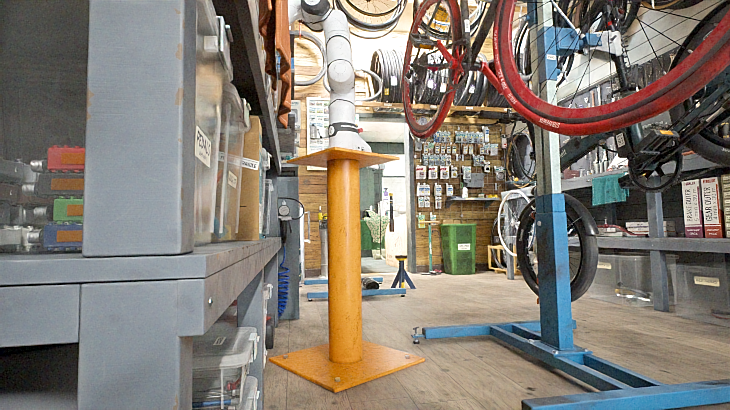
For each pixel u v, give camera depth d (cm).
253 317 110.4
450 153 500.5
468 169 492.6
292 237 241.7
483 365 150.6
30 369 38.6
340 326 153.1
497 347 173.4
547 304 150.7
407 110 216.2
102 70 30.2
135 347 29.3
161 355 29.6
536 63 158.1
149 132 30.5
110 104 30.1
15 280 28.2
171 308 29.9
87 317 28.9
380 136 814.0
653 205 246.5
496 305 270.6
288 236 241.3
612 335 189.6
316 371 143.8
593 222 170.5
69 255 34.1
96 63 30.2
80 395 28.4
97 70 30.1
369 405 117.6
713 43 72.2
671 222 258.6
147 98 30.7
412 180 494.3
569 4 402.7
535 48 158.7
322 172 476.2
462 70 147.3
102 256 29.4
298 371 144.2
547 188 151.7
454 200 476.9
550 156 149.9
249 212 101.8
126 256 29.8
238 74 102.3
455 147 495.3
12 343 28.1
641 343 175.6
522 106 110.0
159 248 30.1
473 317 234.4
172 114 30.9
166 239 30.2
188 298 30.2
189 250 32.9
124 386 29.0
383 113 493.7
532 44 160.7
